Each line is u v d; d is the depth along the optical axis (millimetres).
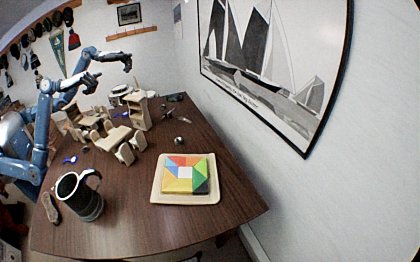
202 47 854
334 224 243
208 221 300
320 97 264
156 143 530
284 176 460
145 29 1451
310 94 290
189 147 509
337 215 238
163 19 1467
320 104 269
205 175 384
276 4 272
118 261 514
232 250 822
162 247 246
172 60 1843
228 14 490
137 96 528
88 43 1243
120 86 1565
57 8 703
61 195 229
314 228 318
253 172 671
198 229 285
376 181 139
